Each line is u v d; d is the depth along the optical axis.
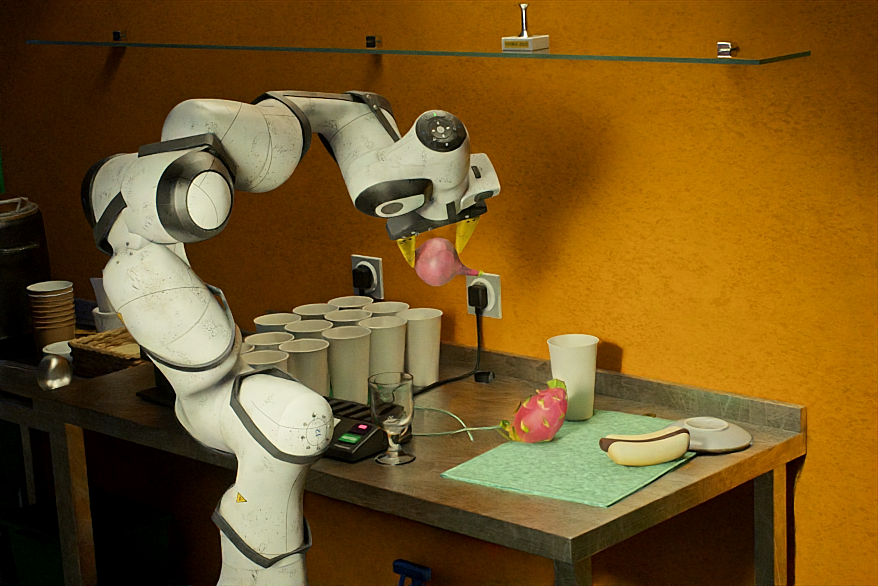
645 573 3.216
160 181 2.061
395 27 3.382
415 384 3.286
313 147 3.612
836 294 2.819
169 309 2.111
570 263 3.194
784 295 2.888
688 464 2.764
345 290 3.630
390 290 3.537
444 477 2.760
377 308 3.392
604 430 2.946
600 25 3.040
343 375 3.137
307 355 3.050
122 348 3.802
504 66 3.210
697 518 3.107
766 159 2.860
